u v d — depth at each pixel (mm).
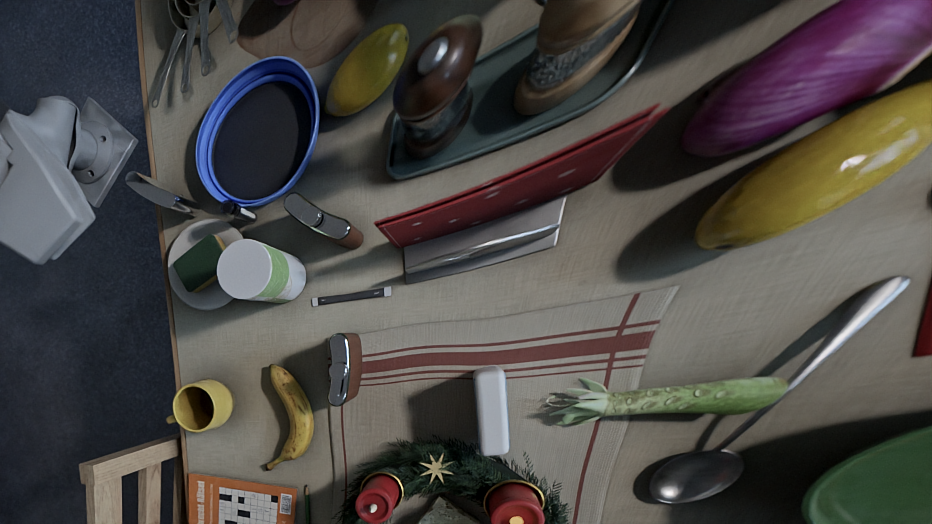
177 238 725
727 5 392
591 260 450
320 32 525
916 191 376
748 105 367
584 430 489
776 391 404
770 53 364
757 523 449
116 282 1664
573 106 431
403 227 442
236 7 569
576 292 462
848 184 356
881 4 342
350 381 573
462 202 389
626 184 428
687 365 438
